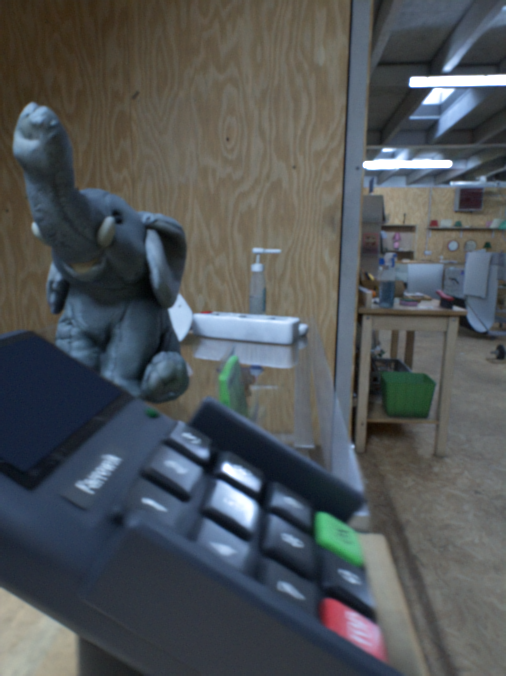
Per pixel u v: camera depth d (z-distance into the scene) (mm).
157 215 481
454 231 9583
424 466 2307
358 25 2014
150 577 94
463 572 1544
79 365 164
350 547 153
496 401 3333
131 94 2155
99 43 2125
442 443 2403
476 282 6221
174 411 2440
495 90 3914
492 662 1206
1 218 2325
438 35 3353
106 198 425
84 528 102
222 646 95
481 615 1362
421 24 3194
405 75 3847
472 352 4970
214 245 2254
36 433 119
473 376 4002
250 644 95
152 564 93
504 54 3661
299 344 938
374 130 5988
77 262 404
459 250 9634
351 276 2223
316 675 95
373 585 248
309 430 488
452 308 2266
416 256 9748
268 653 95
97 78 2155
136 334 450
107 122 2189
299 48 2053
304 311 2276
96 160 2227
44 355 156
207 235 2248
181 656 97
